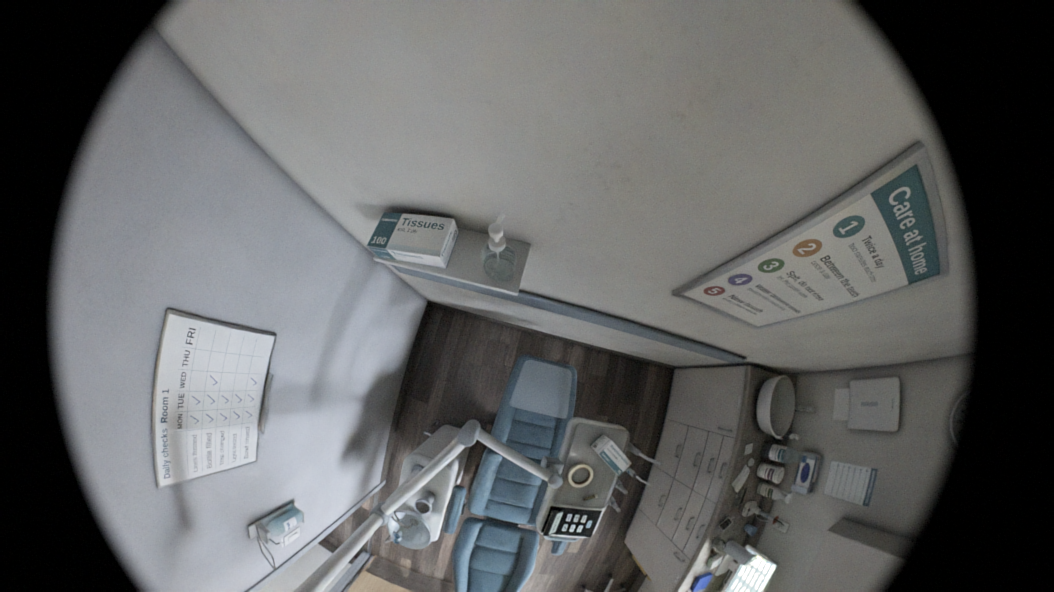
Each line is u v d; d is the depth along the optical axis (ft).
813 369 2.146
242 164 0.863
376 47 0.462
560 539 2.238
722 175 0.674
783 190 0.528
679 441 4.402
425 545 2.439
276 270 1.600
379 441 4.586
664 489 4.097
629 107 0.602
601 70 0.498
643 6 0.234
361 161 1.210
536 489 3.419
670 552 2.761
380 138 1.003
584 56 0.465
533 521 3.202
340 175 1.377
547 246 1.856
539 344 6.087
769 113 0.317
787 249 0.756
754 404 2.844
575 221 1.434
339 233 2.382
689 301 1.837
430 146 1.051
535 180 1.174
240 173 0.882
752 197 0.672
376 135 0.979
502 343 6.078
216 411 0.949
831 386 1.733
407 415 5.544
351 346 3.204
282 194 1.391
